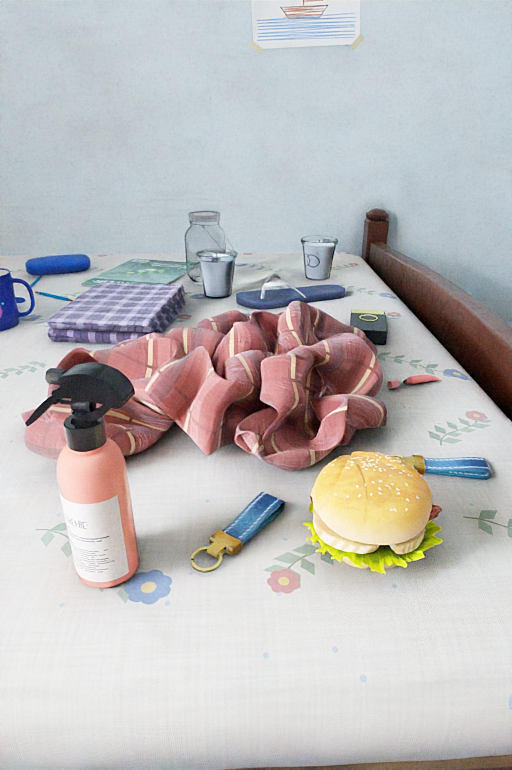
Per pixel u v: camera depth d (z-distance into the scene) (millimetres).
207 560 493
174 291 1097
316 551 475
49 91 1504
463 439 679
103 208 1647
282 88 1523
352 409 648
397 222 1696
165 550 505
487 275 1780
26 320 1070
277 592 459
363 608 444
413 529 447
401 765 443
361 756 421
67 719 393
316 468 623
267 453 618
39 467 628
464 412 741
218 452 653
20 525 538
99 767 416
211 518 542
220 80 1509
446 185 1653
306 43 1475
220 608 443
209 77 1505
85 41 1455
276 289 1209
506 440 677
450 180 1647
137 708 395
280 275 1381
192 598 453
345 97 1538
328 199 1659
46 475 613
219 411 619
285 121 1561
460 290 1065
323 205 1667
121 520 440
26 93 1504
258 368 667
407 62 1505
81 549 441
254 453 615
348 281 1330
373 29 1467
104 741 398
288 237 1705
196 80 1507
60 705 394
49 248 1693
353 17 1452
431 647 416
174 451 654
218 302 1179
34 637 420
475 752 426
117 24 1441
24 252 1695
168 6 1428
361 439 677
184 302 1155
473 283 1790
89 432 407
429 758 430
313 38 1471
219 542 500
